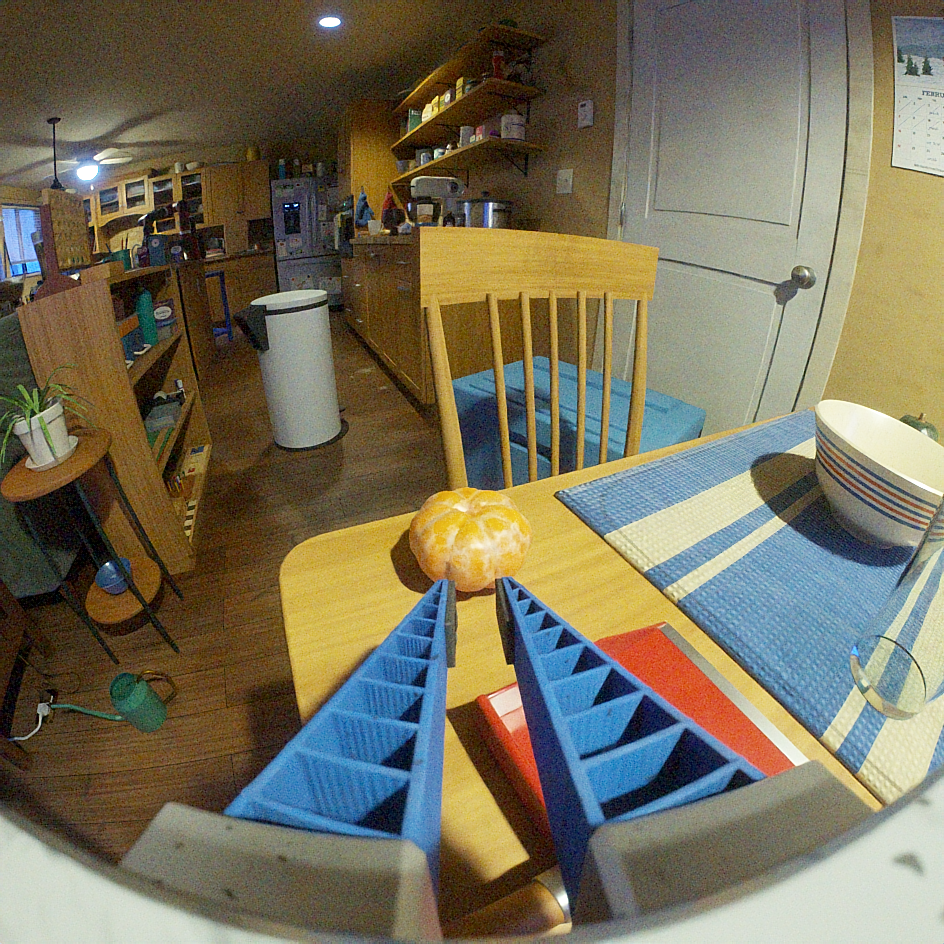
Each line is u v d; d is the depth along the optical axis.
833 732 0.118
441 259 0.425
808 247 0.790
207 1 0.966
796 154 0.709
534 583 0.209
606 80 1.147
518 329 2.071
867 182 0.565
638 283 0.591
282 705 0.818
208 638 0.946
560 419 0.985
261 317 1.489
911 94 0.354
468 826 0.108
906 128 0.412
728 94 0.790
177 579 1.111
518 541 0.187
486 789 0.120
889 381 0.690
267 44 1.614
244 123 3.097
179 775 0.615
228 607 1.047
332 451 1.839
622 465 0.314
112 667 0.797
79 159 2.187
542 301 1.978
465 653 0.172
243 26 1.318
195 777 0.622
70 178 2.790
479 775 0.125
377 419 2.137
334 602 0.193
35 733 0.557
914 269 0.551
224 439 1.928
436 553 0.180
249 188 3.962
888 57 0.347
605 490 0.277
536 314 2.053
